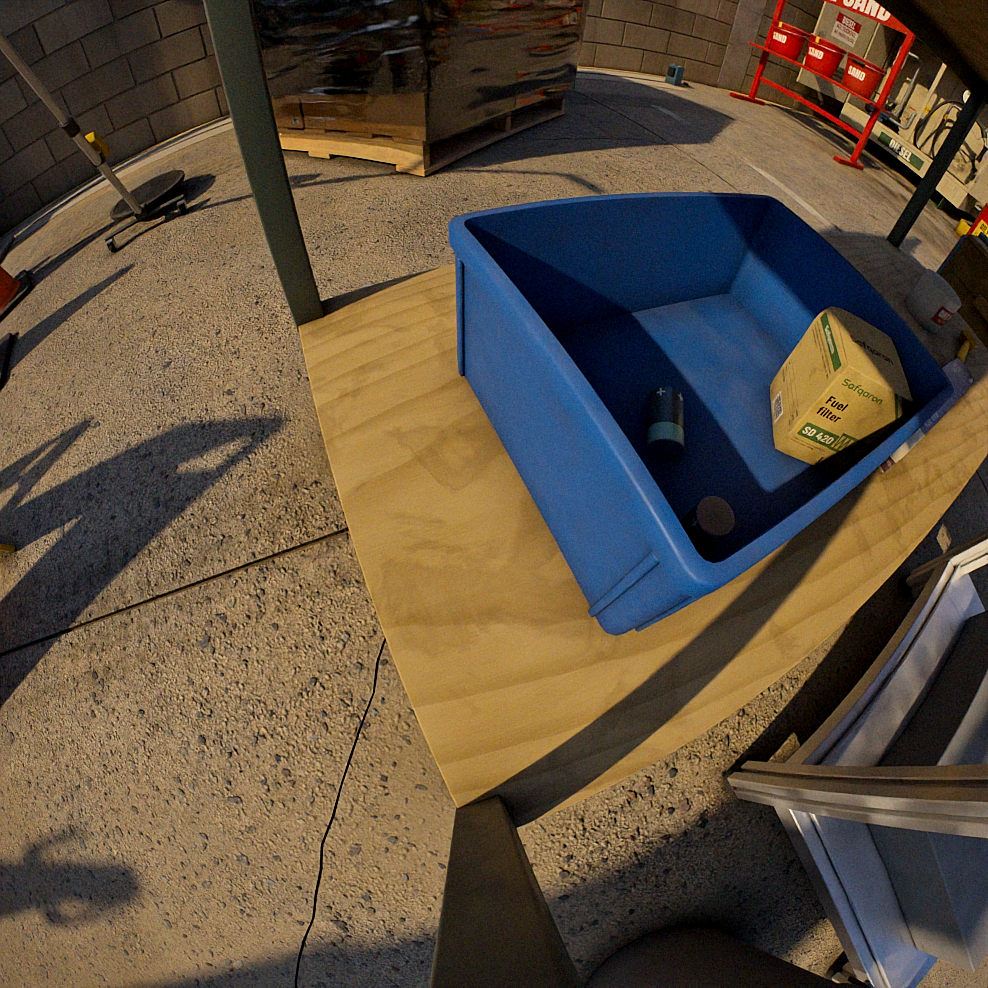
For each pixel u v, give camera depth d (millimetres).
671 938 339
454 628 342
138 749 457
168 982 272
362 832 447
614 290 438
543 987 55
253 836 426
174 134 1553
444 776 291
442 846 444
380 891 408
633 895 406
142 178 1299
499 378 341
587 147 1247
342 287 853
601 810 468
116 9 776
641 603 254
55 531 596
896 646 422
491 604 351
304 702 520
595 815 465
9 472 646
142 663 518
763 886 390
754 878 399
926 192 577
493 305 295
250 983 304
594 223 347
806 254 378
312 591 587
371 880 415
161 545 602
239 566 598
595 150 1239
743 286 493
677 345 464
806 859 319
